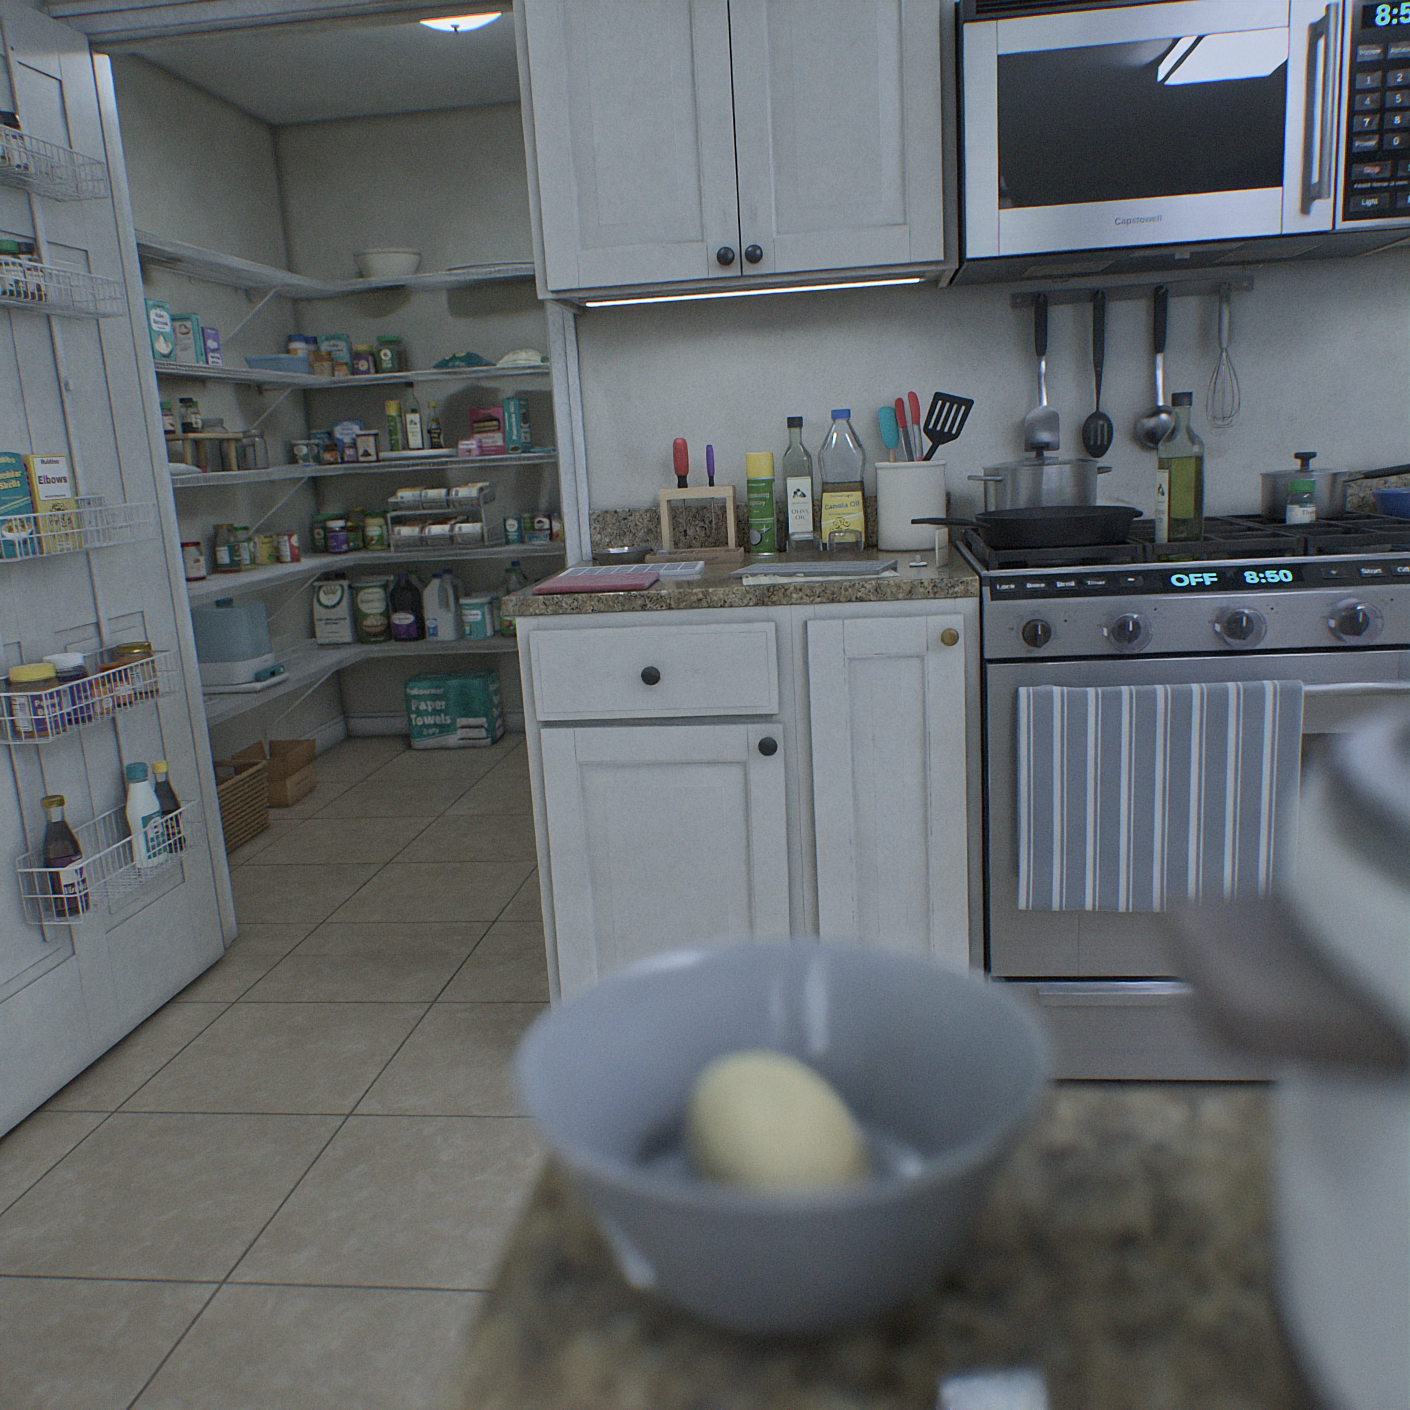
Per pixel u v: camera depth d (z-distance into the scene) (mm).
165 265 4000
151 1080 2415
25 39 2368
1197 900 267
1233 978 230
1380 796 240
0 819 2237
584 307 2580
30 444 2354
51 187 2439
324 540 4933
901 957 412
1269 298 2420
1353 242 2165
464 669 5221
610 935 2165
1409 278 2383
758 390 2574
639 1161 387
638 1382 319
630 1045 402
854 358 2537
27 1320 1745
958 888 2067
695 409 2597
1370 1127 227
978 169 2058
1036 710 1901
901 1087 400
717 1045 417
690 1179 388
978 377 2516
